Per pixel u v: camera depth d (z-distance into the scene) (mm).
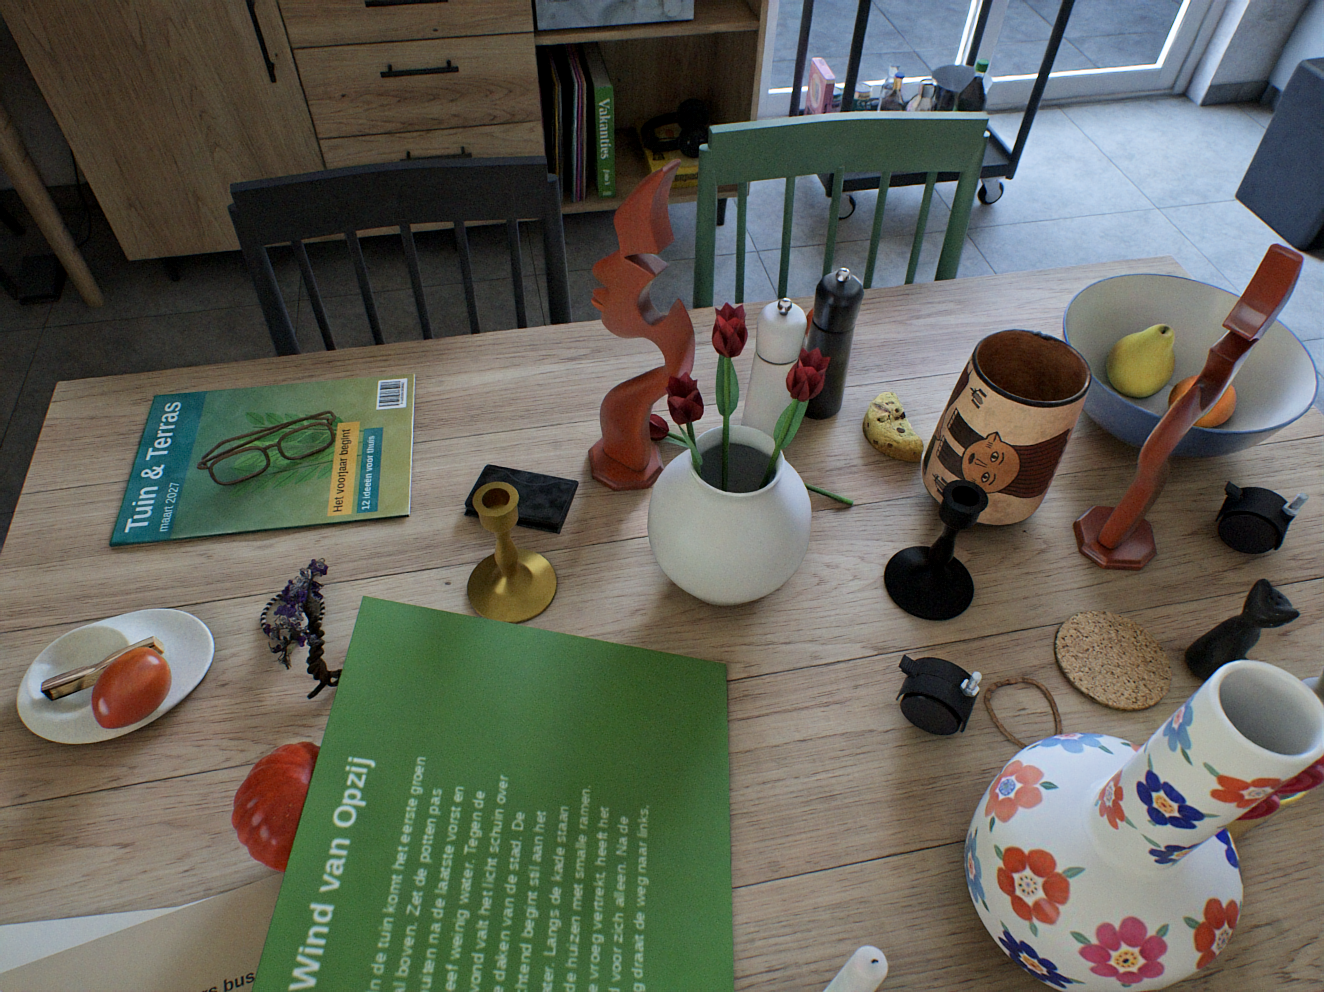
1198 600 858
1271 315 648
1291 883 692
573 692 739
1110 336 1048
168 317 2260
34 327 2228
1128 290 1028
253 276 1130
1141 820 530
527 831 659
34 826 705
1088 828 579
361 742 661
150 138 2013
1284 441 996
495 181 1113
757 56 2164
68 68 1875
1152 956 550
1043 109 3018
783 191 2671
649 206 687
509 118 2139
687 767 729
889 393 1001
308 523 896
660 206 699
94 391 1017
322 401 1006
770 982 643
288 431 920
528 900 630
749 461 848
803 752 754
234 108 2000
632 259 743
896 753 755
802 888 684
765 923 668
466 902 617
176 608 835
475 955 599
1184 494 943
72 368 2135
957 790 735
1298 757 439
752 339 1092
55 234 2113
